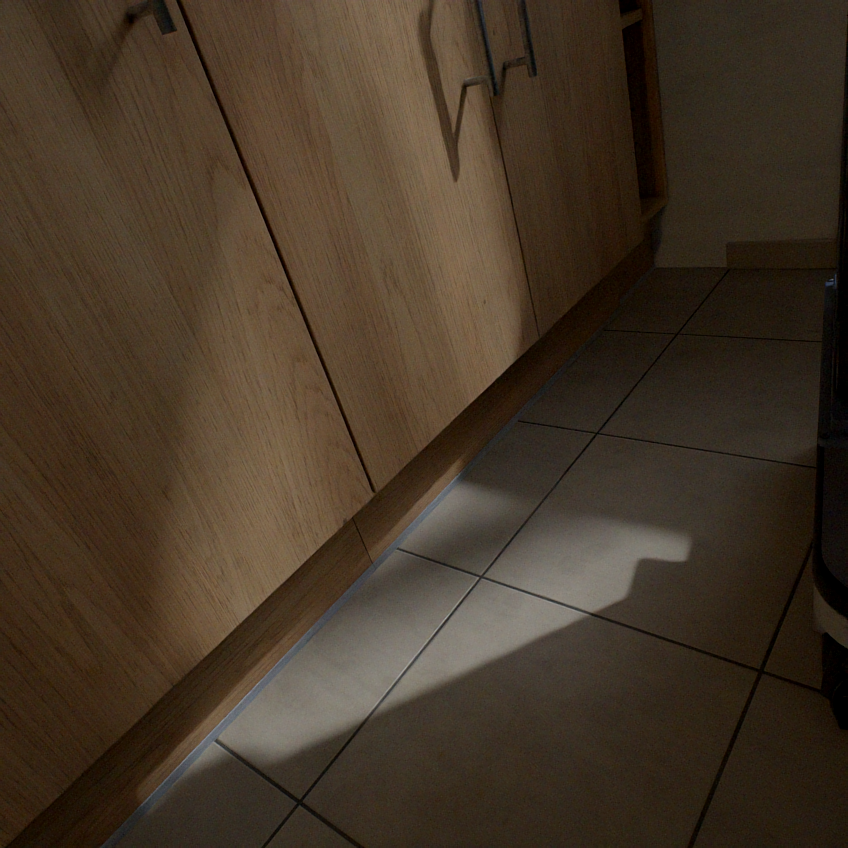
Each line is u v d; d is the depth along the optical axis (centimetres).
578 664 73.0
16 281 49.5
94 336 54.3
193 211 59.1
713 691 66.4
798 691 64.2
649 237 149.6
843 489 54.6
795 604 72.1
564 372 125.9
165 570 62.2
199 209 59.5
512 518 95.6
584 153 107.6
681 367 116.7
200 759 75.7
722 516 85.3
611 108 112.0
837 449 59.4
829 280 72.0
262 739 75.7
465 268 89.0
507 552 90.2
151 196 56.1
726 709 64.6
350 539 89.6
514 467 105.5
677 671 69.2
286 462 71.1
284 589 82.2
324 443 74.8
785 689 64.7
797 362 108.8
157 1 49.9
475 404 106.5
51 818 64.3
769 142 126.9
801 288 128.5
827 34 112.9
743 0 117.0
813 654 66.8
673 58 128.3
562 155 102.8
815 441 92.3
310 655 84.3
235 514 67.2
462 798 64.2
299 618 84.8
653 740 63.9
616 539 86.9
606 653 73.2
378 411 80.5
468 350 92.2
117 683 60.3
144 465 59.1
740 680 66.6
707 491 89.8
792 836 54.5
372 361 78.5
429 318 85.0
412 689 76.0
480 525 96.2
